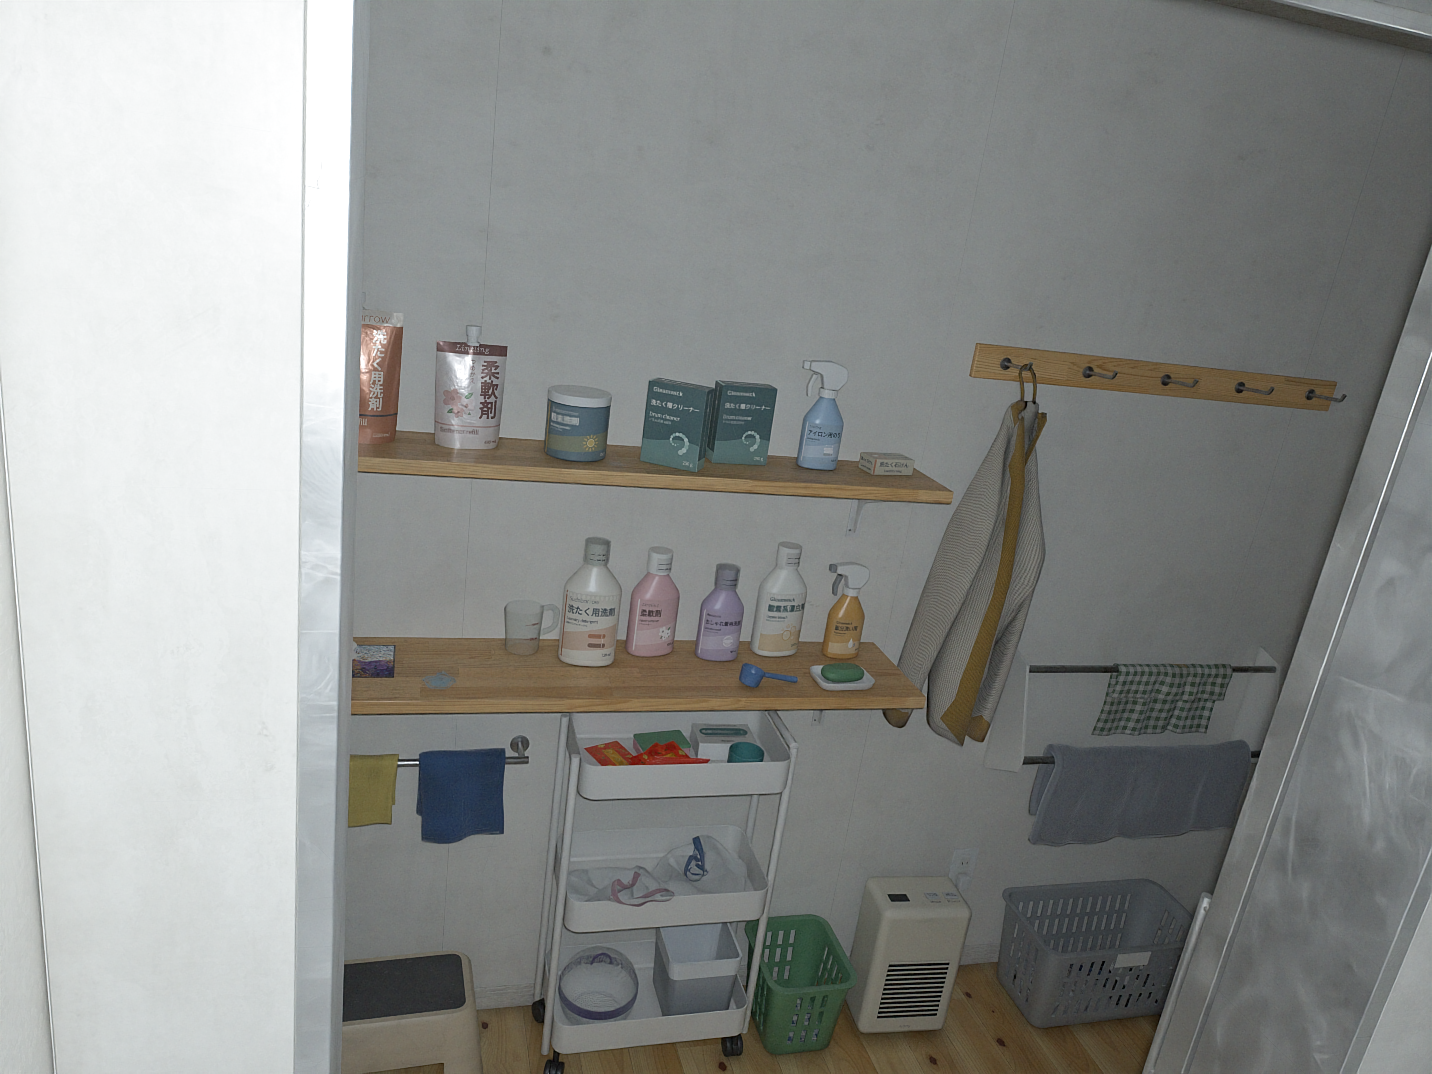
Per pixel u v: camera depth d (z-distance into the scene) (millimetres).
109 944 541
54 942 533
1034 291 2081
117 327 447
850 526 2145
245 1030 580
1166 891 2679
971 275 2034
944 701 2194
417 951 2216
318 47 430
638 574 2058
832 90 1844
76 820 514
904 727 2362
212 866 542
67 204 427
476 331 1736
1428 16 764
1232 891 996
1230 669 2468
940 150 1933
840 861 2444
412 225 1735
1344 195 2199
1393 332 2355
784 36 1792
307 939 569
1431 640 814
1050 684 2433
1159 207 2093
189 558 487
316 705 526
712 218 1863
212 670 507
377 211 1714
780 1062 2273
